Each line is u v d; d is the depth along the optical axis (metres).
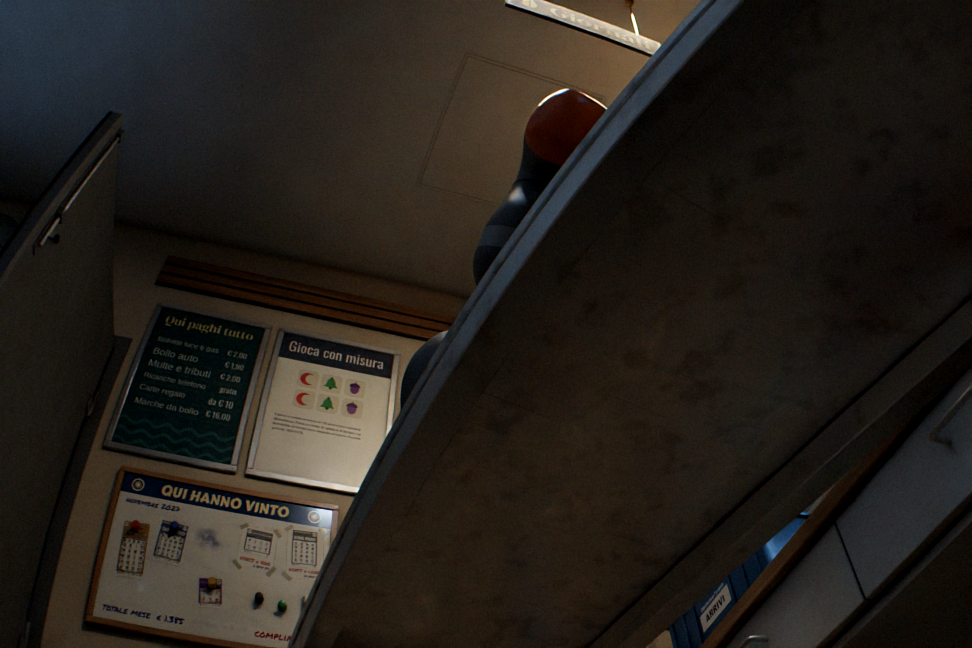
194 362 2.051
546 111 1.041
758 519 0.850
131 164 1.947
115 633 1.370
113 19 1.516
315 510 2.099
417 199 2.766
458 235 2.975
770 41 0.461
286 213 2.506
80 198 1.212
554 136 1.046
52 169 1.713
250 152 2.237
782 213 0.613
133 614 1.437
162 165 2.039
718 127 0.535
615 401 0.699
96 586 1.379
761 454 0.827
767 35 0.456
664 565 0.916
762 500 0.855
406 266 2.965
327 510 2.132
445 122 2.580
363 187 2.609
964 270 0.729
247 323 2.309
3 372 0.949
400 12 2.170
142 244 2.112
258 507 1.951
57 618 1.239
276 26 1.949
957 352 0.753
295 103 2.206
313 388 2.376
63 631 1.237
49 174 1.716
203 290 2.227
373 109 2.396
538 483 0.739
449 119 2.579
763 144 0.559
